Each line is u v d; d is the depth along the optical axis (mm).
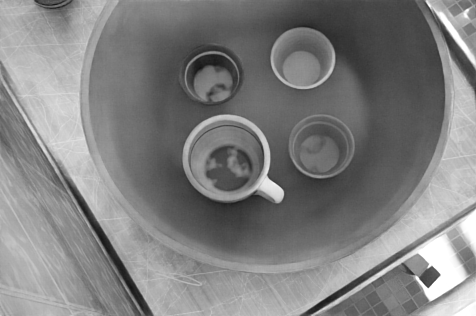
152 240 882
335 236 818
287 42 893
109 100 841
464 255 1684
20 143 1017
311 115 904
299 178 890
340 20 895
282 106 907
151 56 885
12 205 721
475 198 883
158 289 871
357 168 885
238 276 871
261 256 808
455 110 904
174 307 866
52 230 850
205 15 903
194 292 869
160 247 880
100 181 897
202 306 866
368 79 898
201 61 898
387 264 866
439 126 786
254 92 911
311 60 910
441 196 884
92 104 802
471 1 1801
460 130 899
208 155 881
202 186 856
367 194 846
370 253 873
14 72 926
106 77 835
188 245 774
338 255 756
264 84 913
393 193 817
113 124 842
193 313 864
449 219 878
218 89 905
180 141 902
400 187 813
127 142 851
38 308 582
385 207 807
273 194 824
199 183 854
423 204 883
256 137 843
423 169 781
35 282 623
